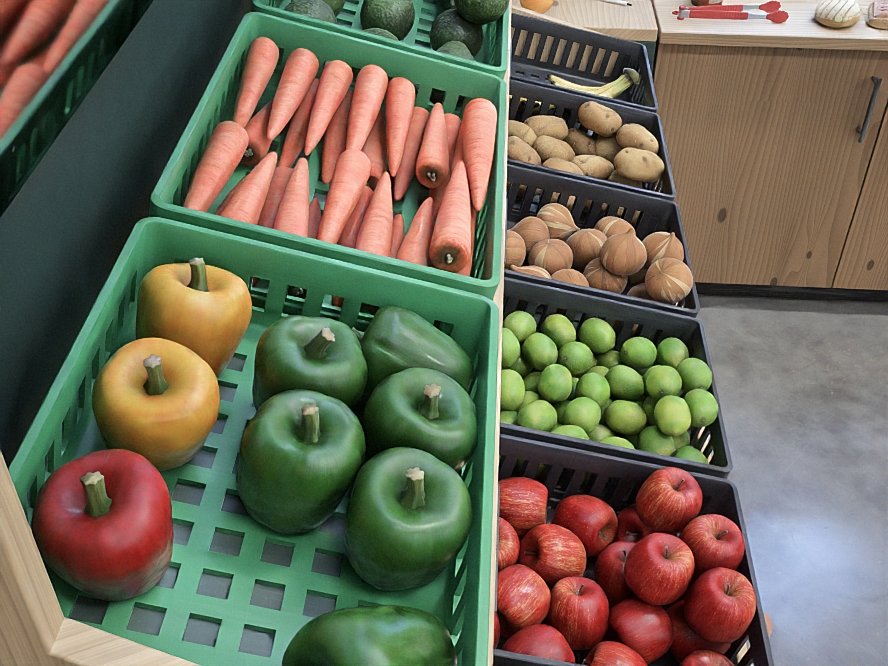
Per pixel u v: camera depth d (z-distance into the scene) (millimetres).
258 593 668
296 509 662
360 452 671
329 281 815
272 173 943
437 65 1114
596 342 1534
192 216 808
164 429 661
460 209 884
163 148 1016
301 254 804
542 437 1306
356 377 718
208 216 810
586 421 1389
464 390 733
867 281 2749
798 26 2348
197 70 1118
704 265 2748
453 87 1129
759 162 2544
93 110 836
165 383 678
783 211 2628
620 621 1170
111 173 881
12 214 703
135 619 633
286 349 708
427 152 1002
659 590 1158
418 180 1005
